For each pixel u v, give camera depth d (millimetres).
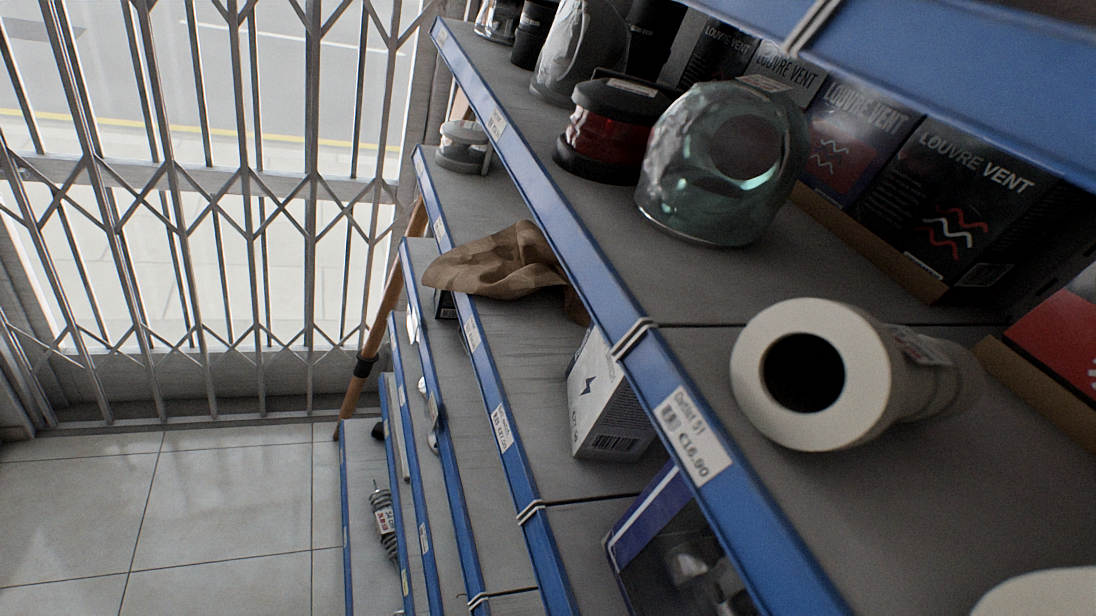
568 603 499
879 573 269
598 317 443
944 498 319
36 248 1433
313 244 1611
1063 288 400
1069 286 397
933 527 300
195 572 1658
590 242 470
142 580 1613
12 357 1745
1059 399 397
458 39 953
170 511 1785
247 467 1961
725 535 305
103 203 1387
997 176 462
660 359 375
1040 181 435
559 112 745
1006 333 432
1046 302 409
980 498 325
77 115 1231
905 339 321
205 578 1651
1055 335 403
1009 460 358
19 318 1686
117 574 1613
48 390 1919
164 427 2014
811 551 271
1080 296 391
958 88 200
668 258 480
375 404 2296
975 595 271
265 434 2081
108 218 1418
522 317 821
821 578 258
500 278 867
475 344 777
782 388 337
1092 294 385
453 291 888
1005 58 189
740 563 294
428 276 883
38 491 1750
